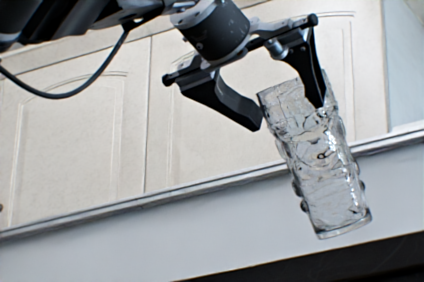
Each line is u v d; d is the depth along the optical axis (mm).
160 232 2187
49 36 1020
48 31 1024
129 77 3059
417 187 1954
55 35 1008
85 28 1038
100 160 2992
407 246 948
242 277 1015
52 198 3018
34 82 3219
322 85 1219
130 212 2242
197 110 2907
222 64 1178
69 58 3188
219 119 2863
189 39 1163
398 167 1988
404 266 942
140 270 2175
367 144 2018
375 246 963
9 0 938
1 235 2359
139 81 3037
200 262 2114
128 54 3094
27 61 3240
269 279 1001
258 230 2079
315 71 1207
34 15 996
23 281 2308
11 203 3083
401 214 1949
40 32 1007
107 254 2229
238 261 2074
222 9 1147
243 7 2967
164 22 3058
